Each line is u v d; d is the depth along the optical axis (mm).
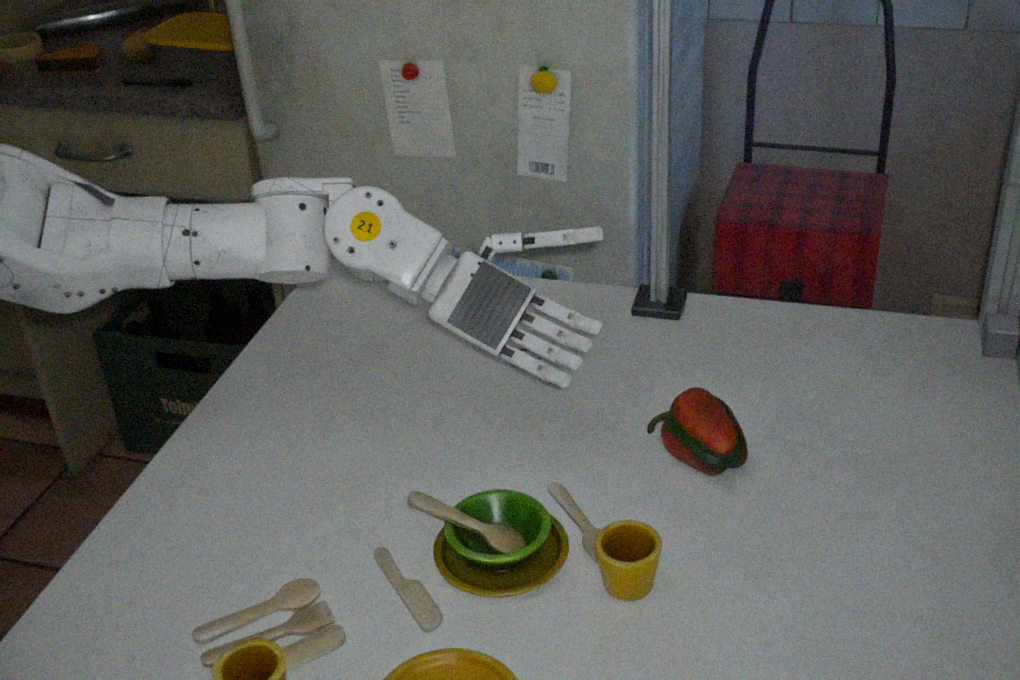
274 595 1115
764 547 1142
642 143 1738
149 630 1096
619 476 1241
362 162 1846
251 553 1175
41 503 2520
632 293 1543
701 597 1093
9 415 2793
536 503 1153
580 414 1333
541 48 1661
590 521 1186
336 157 1855
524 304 1212
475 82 1718
